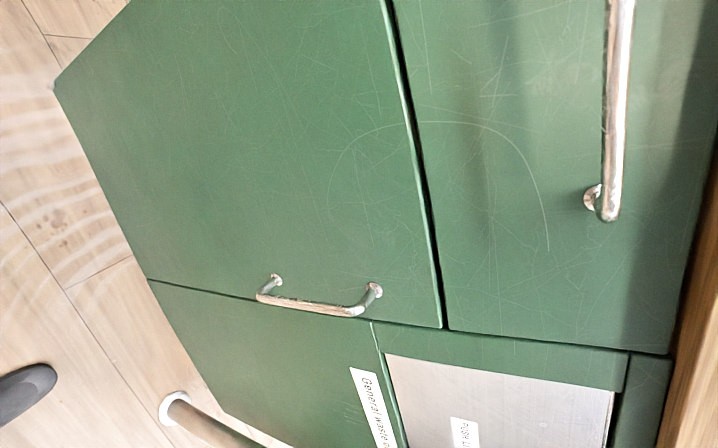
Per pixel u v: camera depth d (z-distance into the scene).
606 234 0.185
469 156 0.207
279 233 0.330
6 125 0.482
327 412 0.460
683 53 0.136
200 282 0.469
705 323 0.165
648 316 0.193
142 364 0.663
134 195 0.461
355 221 0.276
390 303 0.299
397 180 0.241
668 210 0.164
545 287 0.220
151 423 0.672
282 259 0.346
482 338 0.266
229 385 0.615
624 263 0.187
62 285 0.542
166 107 0.333
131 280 0.652
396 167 0.236
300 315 0.376
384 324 0.316
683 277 0.175
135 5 0.289
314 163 0.270
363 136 0.238
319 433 0.511
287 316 0.391
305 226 0.307
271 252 0.350
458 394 0.316
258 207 0.328
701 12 0.130
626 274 0.189
